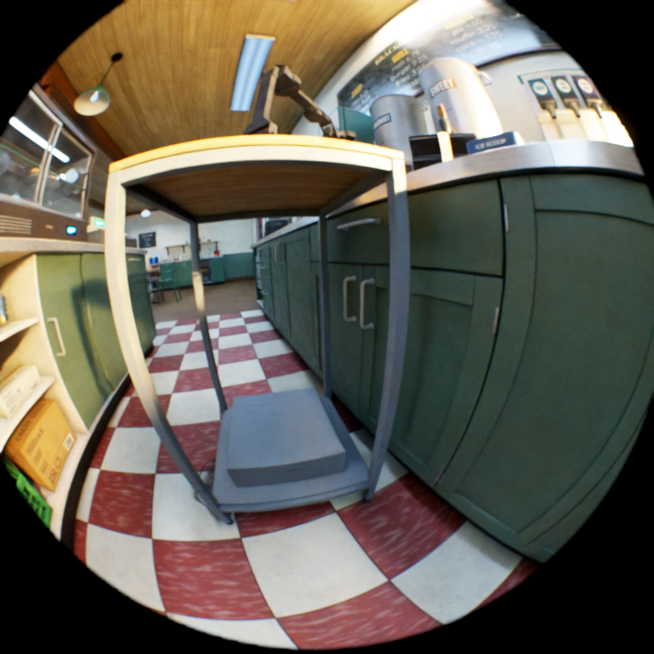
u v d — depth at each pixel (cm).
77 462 26.1
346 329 76.2
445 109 40.3
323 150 25.6
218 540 29.4
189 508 38.2
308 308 106.8
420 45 53.4
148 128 168.1
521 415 21.3
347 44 94.8
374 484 43.5
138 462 49.7
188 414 87.5
